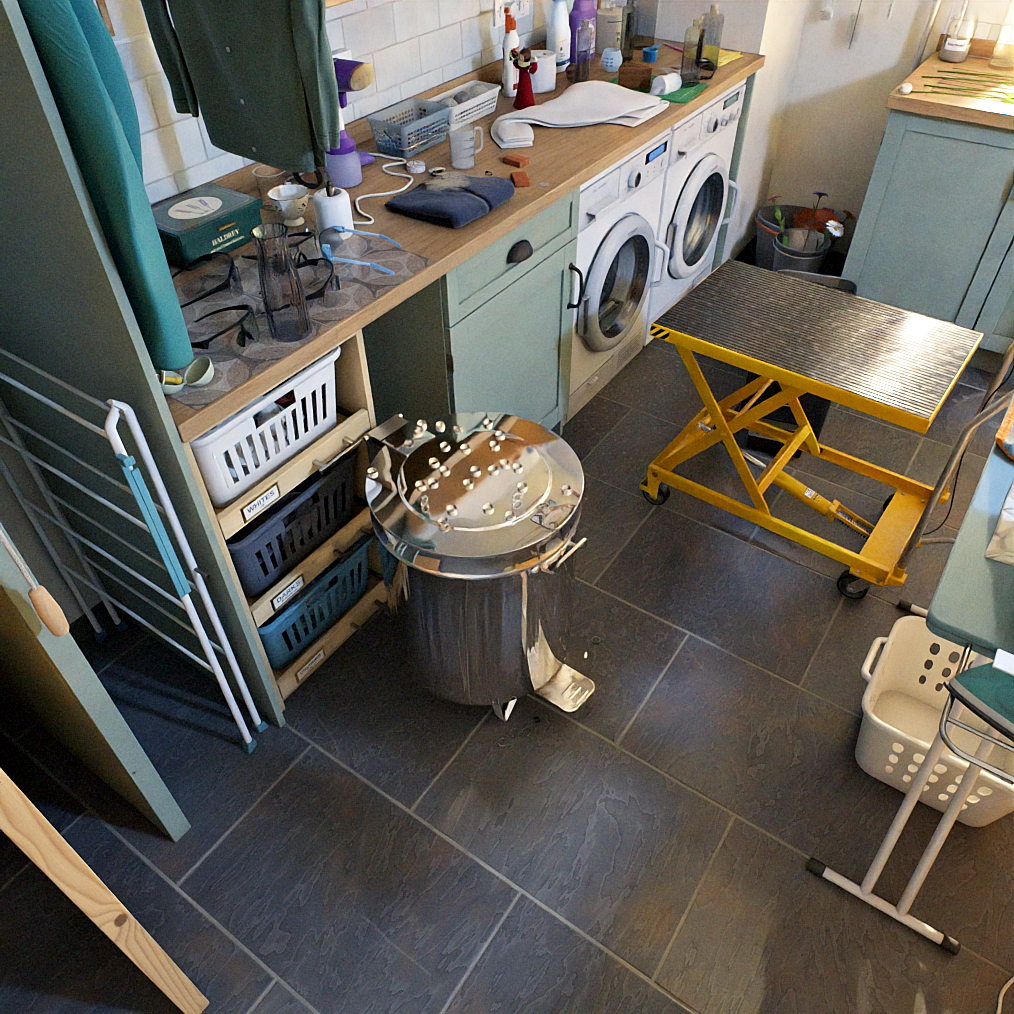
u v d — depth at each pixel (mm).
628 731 1945
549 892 1675
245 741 1893
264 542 1740
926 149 2673
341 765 1891
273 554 1840
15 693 1862
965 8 2776
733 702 2001
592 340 2628
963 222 2735
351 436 1793
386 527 1583
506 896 1670
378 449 1798
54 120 996
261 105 1573
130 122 1130
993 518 1188
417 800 1825
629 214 2591
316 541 1913
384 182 2075
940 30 2931
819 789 1833
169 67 1663
